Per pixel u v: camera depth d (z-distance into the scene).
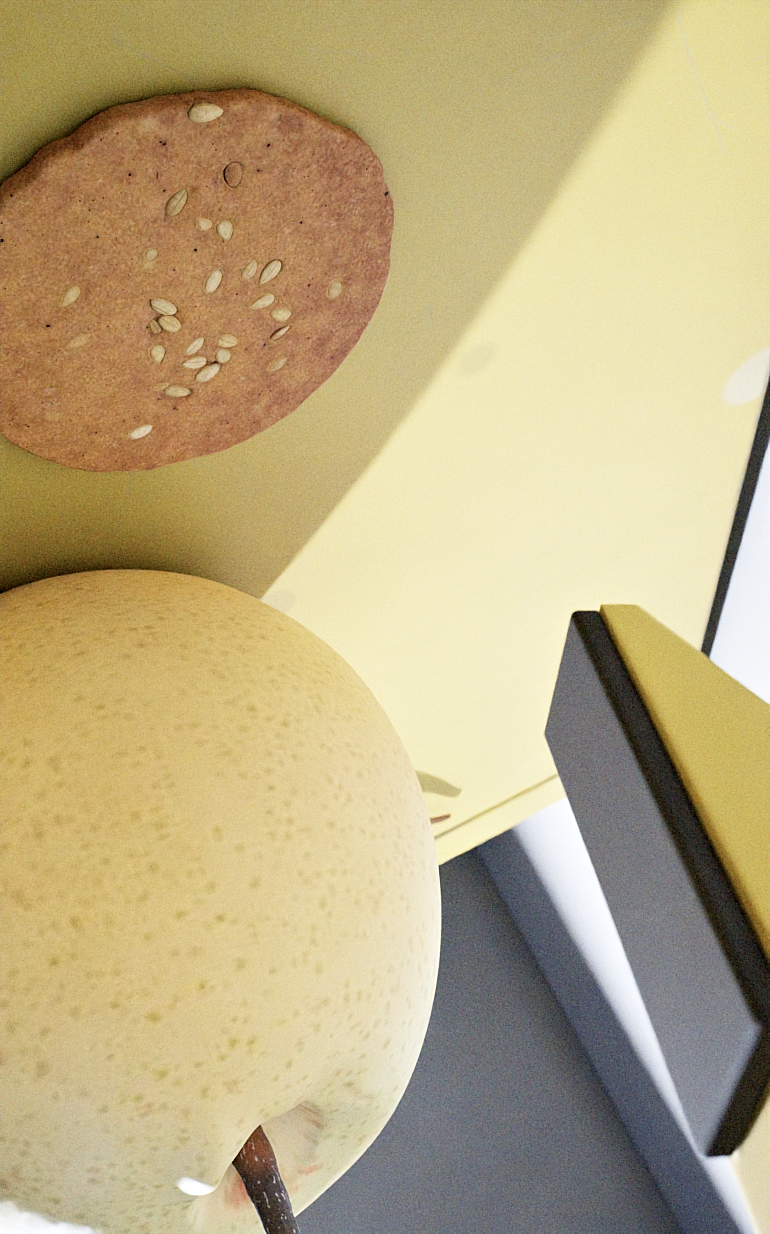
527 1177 1.335
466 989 1.433
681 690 0.071
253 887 0.128
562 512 0.213
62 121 0.108
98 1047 0.122
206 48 0.109
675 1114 0.873
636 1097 1.076
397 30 0.116
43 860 0.124
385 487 0.181
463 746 0.287
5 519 0.148
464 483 0.190
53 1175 0.126
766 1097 0.056
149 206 0.116
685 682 0.072
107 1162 0.125
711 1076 0.057
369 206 0.129
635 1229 1.298
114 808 0.126
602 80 0.134
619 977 0.812
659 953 0.063
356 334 0.145
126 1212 0.129
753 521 0.264
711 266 0.172
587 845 0.075
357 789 0.142
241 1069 0.126
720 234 0.167
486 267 0.150
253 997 0.126
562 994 1.300
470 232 0.144
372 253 0.135
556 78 0.130
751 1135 0.057
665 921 0.063
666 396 0.196
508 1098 1.374
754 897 0.058
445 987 1.438
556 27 0.125
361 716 0.152
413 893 0.146
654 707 0.070
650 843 0.065
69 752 0.129
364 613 0.210
